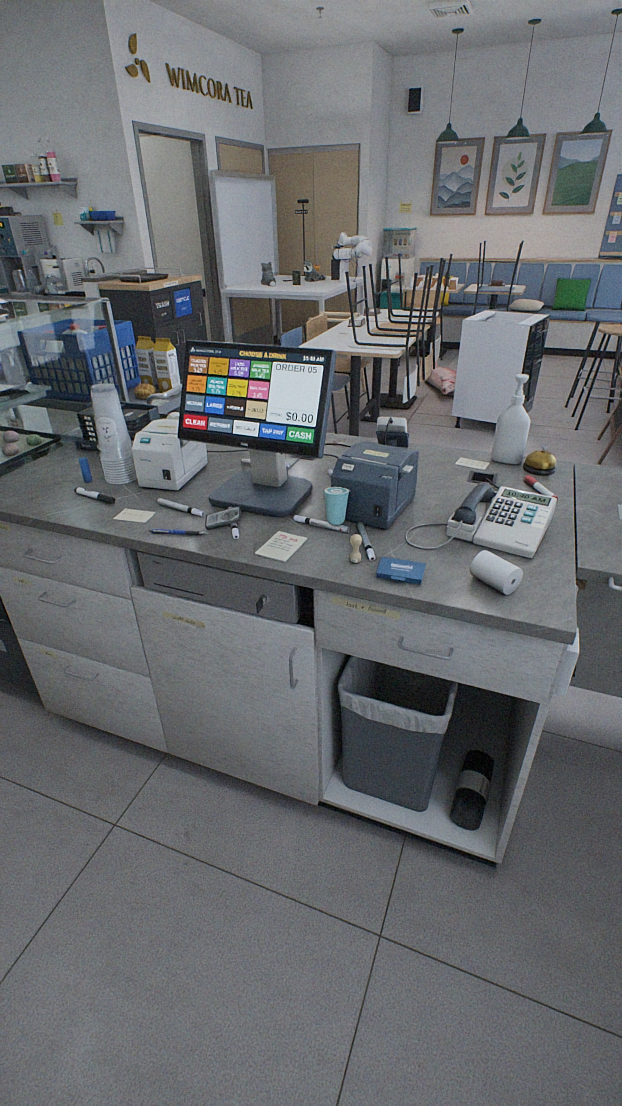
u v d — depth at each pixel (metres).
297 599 1.210
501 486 1.451
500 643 1.047
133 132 4.362
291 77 5.831
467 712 1.816
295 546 1.205
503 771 1.625
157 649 1.465
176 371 2.406
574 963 1.313
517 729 1.475
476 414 4.310
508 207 6.322
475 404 4.279
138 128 4.388
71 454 1.698
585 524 1.272
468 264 6.715
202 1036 1.210
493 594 1.051
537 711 1.126
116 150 4.363
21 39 4.208
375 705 1.338
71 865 1.532
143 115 4.428
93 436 1.708
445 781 1.601
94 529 1.295
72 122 4.380
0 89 4.460
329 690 1.404
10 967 1.327
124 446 1.473
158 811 1.665
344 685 1.401
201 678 1.457
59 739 1.899
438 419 4.651
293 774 1.523
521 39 5.497
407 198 6.658
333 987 1.281
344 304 6.831
